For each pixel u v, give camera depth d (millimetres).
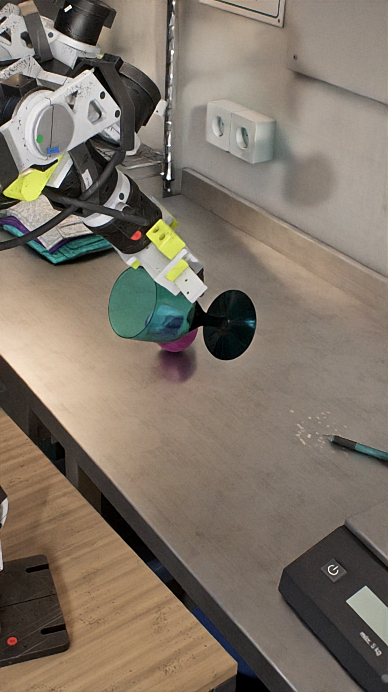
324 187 1529
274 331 1400
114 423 1169
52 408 1192
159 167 1982
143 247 821
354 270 1491
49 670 829
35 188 730
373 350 1362
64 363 1291
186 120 1838
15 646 839
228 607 903
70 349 1326
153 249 814
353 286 1504
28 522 1001
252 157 1605
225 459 1113
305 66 1461
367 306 1487
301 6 1431
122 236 806
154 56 1877
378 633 825
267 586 930
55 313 1420
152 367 1292
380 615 838
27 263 1573
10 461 1093
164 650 854
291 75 1523
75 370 1276
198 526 1005
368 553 891
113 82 738
